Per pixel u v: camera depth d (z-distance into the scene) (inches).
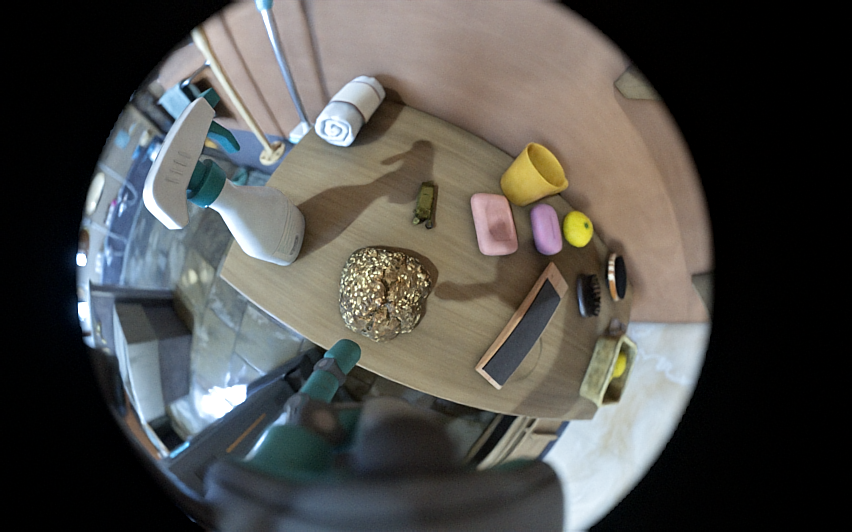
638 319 14.51
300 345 37.39
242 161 36.47
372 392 37.39
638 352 12.68
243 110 11.95
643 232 6.65
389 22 4.27
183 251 36.45
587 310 9.87
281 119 16.89
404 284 8.61
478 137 11.28
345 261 9.84
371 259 8.63
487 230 9.45
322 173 10.22
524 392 9.77
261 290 9.38
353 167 10.37
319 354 35.22
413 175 10.55
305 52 6.95
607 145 4.94
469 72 6.63
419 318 9.82
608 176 6.63
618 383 8.72
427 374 9.56
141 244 33.71
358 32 5.23
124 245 29.41
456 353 9.76
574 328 10.44
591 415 9.89
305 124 13.47
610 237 10.58
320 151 10.36
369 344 9.53
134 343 11.64
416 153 10.73
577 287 10.55
